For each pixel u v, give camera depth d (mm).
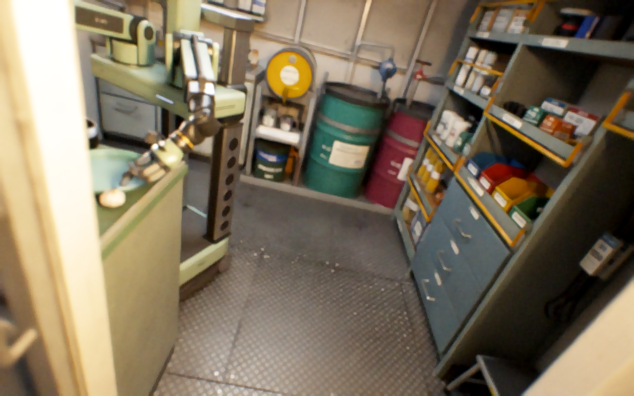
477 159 1842
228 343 1560
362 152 2819
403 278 2282
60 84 390
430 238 2039
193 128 839
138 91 1233
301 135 2953
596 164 1097
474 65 1992
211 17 1288
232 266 2002
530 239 1239
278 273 2042
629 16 1497
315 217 2700
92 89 2718
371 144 2844
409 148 2755
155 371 1255
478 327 1501
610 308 566
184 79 943
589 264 1154
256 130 2684
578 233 1232
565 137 1311
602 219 1199
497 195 1522
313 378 1508
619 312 550
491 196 1567
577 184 1118
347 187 2968
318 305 1893
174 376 1375
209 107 895
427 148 2626
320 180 2952
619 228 1086
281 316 1766
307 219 2646
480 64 2053
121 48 1261
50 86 376
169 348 1380
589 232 1228
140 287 930
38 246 424
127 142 3018
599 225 1211
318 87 3228
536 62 1621
